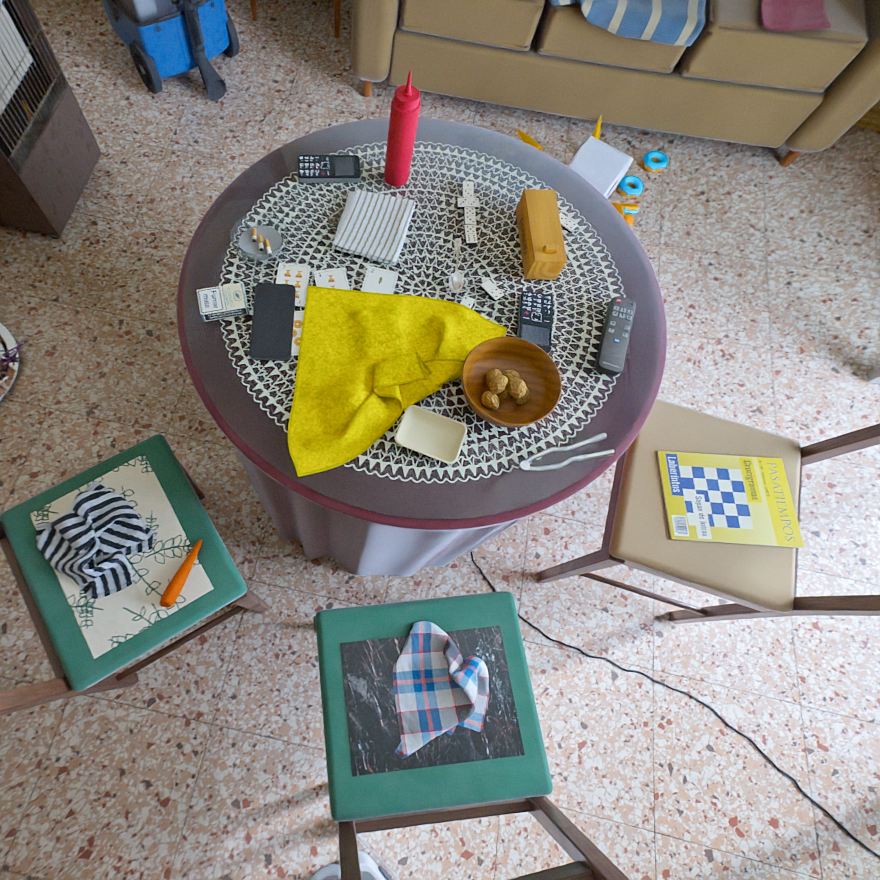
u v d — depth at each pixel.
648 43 1.825
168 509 1.106
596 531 1.607
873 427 1.088
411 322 0.951
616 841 1.336
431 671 1.015
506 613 1.059
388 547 1.119
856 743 1.437
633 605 1.535
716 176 2.121
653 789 1.379
